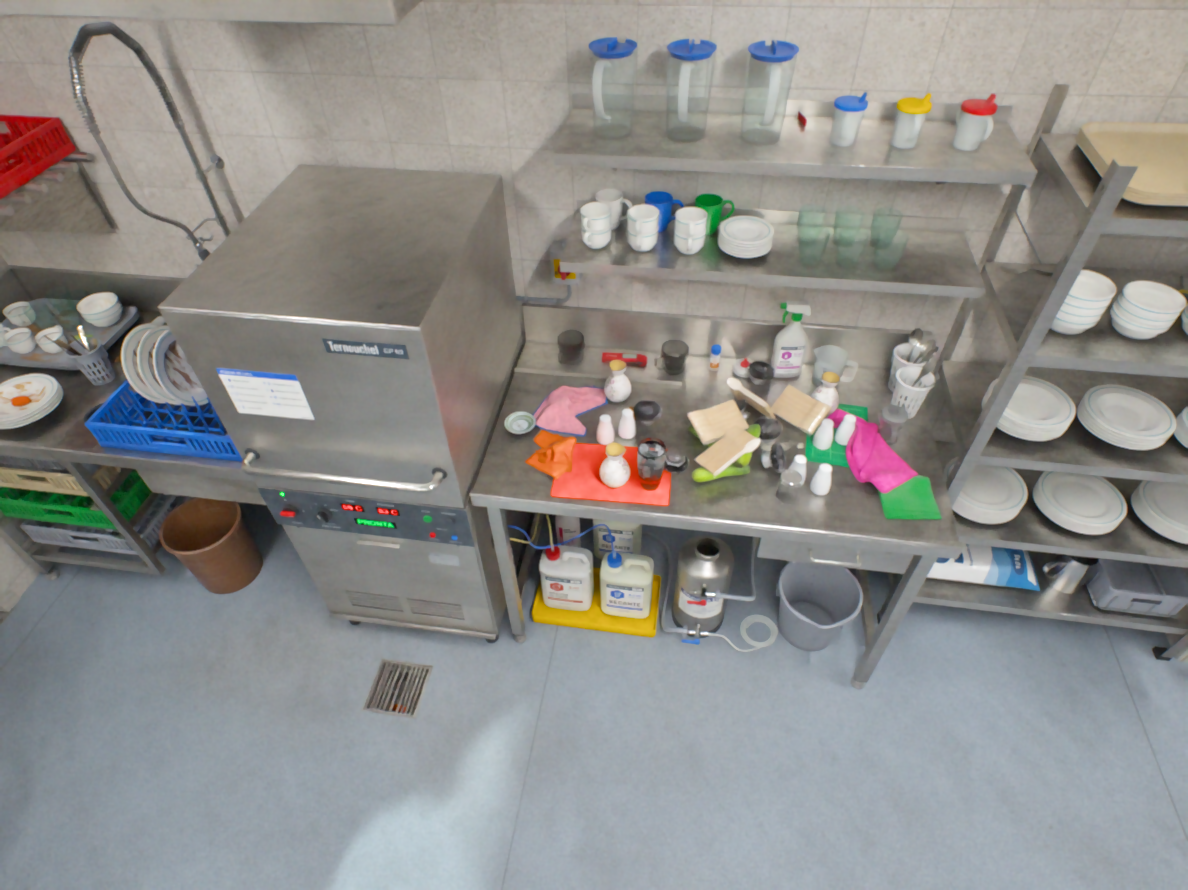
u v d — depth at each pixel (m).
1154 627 2.422
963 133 1.738
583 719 2.442
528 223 2.193
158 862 2.176
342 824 2.234
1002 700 2.451
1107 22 1.606
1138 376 2.211
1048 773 2.283
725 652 2.600
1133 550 2.196
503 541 2.198
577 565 2.564
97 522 2.598
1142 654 2.555
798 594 2.701
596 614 2.710
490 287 2.052
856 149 1.696
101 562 2.751
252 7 1.090
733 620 2.690
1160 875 2.083
